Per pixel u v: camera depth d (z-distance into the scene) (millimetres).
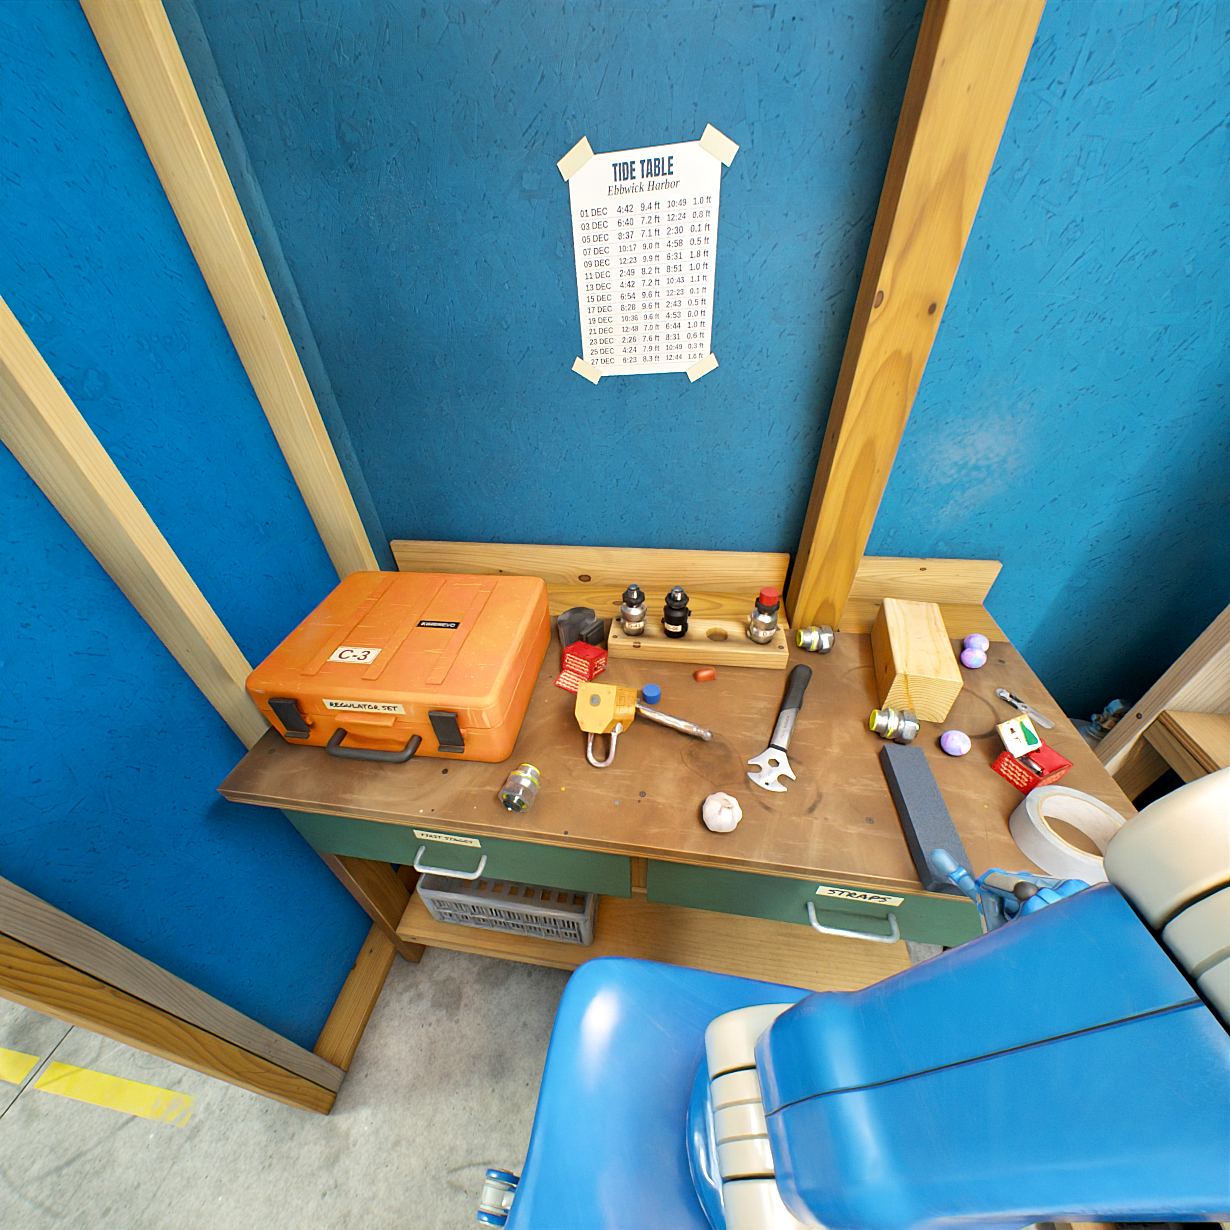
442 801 708
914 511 926
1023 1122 168
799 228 704
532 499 1041
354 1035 1185
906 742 732
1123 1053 150
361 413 984
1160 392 753
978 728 757
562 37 627
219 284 794
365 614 838
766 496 955
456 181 734
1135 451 807
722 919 1175
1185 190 621
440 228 773
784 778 707
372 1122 1092
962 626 947
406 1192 1008
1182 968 147
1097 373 751
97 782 691
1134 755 808
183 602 705
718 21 598
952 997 201
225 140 750
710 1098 359
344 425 1009
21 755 608
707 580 1070
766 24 593
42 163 592
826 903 712
